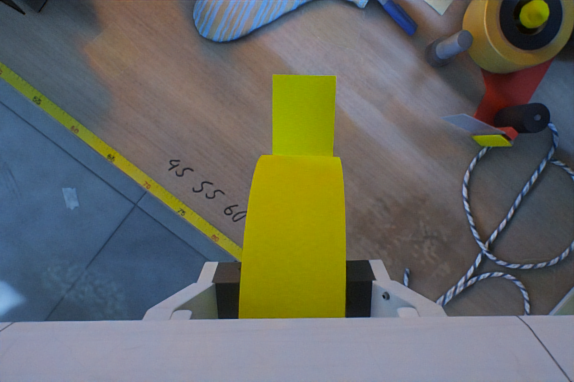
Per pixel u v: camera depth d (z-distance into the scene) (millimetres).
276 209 142
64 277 1272
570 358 88
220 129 467
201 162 470
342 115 475
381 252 498
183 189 472
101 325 103
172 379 85
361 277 138
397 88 476
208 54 457
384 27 466
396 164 486
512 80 482
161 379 85
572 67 487
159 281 1294
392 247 498
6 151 1216
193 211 476
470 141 489
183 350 93
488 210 501
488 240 502
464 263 507
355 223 491
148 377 86
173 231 1278
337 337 96
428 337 95
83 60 448
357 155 482
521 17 415
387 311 132
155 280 1293
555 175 502
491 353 90
